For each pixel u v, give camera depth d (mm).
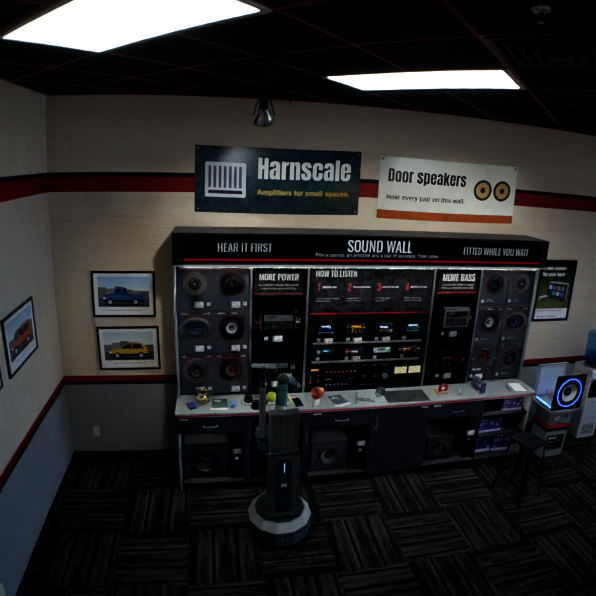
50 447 4034
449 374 4988
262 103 2569
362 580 3505
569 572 3497
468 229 4931
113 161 4121
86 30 1874
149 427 4858
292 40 2131
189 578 3430
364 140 4489
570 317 5493
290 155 4389
